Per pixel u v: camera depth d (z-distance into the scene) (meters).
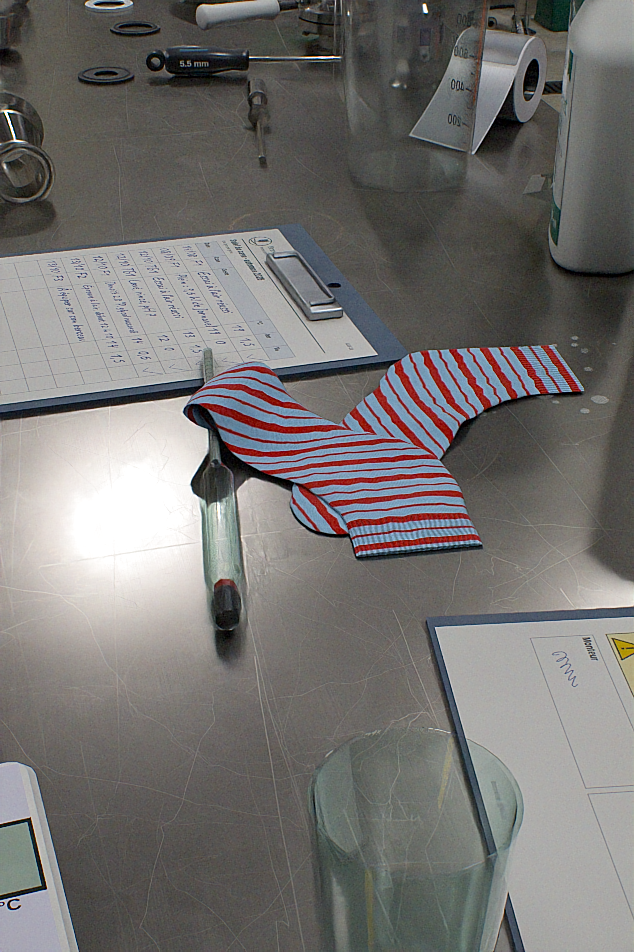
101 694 0.577
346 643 0.607
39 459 0.737
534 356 0.840
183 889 0.488
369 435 0.753
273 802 0.525
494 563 0.660
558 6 5.148
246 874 0.495
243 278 0.933
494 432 0.766
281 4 1.459
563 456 0.745
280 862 0.500
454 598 0.636
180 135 1.202
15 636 0.609
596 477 0.727
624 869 0.494
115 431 0.763
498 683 0.580
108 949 0.466
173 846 0.506
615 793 0.526
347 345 0.849
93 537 0.675
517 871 0.492
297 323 0.875
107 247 0.977
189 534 0.678
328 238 1.005
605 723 0.559
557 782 0.530
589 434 0.766
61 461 0.735
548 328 0.880
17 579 0.645
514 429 0.770
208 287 0.920
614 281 0.944
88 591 0.637
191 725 0.561
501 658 0.594
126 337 0.855
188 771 0.539
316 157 1.156
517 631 0.610
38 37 1.478
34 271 0.940
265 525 0.685
